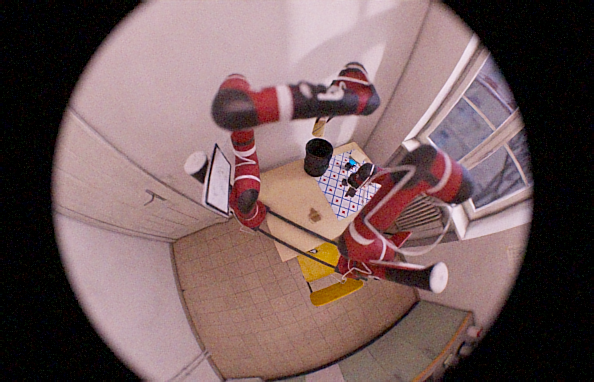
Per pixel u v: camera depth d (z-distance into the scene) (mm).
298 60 416
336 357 767
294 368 712
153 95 256
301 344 904
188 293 1133
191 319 954
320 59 432
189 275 1253
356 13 212
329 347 858
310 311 1115
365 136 1242
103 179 286
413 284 212
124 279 458
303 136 911
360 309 1071
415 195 197
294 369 703
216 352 756
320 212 885
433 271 167
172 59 200
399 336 616
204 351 692
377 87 668
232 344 860
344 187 962
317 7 196
